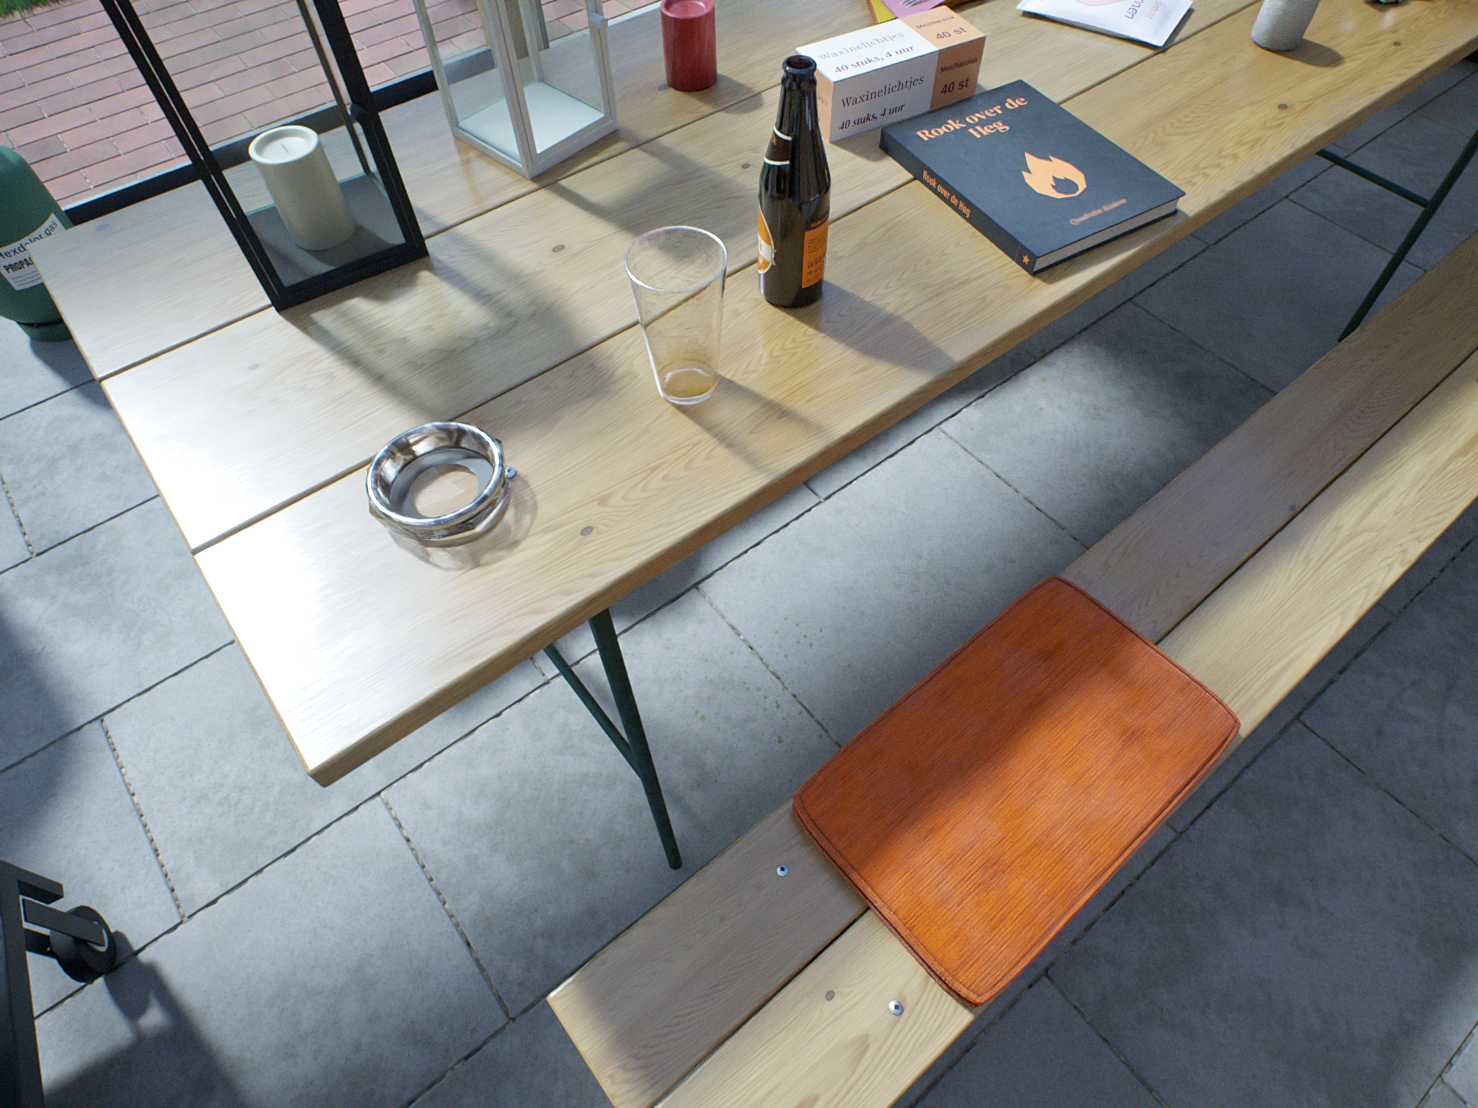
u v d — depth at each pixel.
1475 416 1.139
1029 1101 1.127
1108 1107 1.123
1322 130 0.973
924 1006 0.765
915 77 0.959
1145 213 0.868
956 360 0.779
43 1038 1.176
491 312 0.819
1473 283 1.283
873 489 1.679
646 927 0.803
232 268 0.857
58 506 1.673
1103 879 0.791
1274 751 1.384
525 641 0.630
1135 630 0.931
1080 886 0.786
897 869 0.796
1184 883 1.274
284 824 1.333
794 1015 0.762
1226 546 1.030
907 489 1.679
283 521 0.687
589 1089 1.138
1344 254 2.052
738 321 0.809
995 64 1.056
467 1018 1.186
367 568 0.662
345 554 0.669
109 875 1.293
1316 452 1.108
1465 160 1.539
